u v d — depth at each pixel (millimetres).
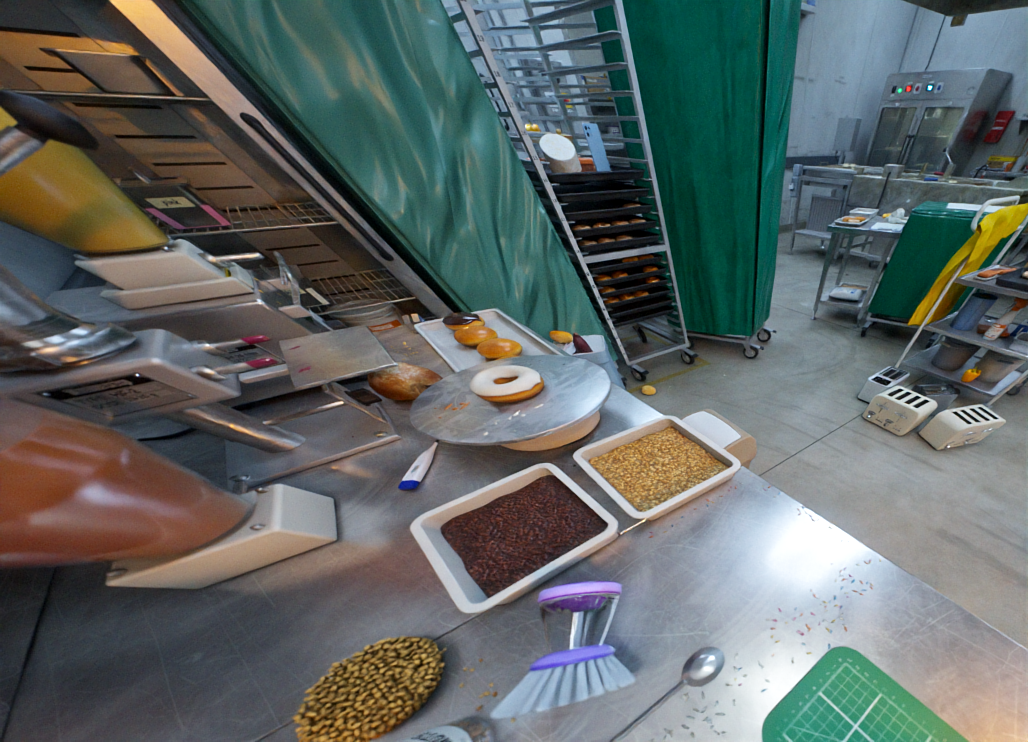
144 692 251
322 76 719
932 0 2414
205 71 662
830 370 2175
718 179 1329
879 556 343
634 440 435
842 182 3225
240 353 444
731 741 237
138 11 592
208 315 406
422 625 288
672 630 289
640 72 1108
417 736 204
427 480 405
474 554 314
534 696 195
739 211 1411
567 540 326
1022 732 244
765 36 980
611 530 316
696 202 1419
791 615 300
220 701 248
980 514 1371
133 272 380
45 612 290
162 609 294
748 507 385
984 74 3438
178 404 318
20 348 257
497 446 449
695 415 1006
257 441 398
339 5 670
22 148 246
